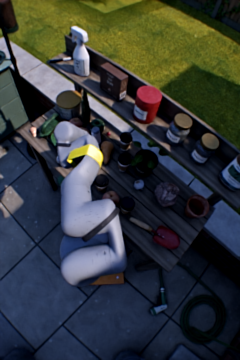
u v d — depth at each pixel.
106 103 0.896
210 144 0.720
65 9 3.467
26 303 1.498
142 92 0.777
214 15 3.898
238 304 1.637
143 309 1.576
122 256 0.521
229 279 1.727
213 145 0.720
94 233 0.512
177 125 0.745
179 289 1.665
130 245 1.502
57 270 1.637
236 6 3.502
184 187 1.135
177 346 1.467
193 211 1.076
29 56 1.990
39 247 1.700
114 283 1.631
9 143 2.068
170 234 1.007
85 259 0.516
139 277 1.680
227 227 1.439
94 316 1.519
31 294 1.533
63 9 3.494
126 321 1.526
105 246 0.539
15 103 1.878
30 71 1.891
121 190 1.093
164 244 0.984
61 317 1.488
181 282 1.690
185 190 1.129
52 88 1.814
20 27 3.127
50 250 1.696
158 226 1.034
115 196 1.002
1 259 1.613
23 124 2.180
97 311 1.538
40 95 1.928
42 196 1.880
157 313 1.571
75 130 0.707
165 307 1.559
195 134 0.843
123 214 1.042
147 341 1.471
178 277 1.706
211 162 0.824
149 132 0.852
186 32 3.484
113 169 1.138
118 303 1.580
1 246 1.656
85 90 0.934
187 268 1.727
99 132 1.124
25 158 2.016
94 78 0.954
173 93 2.723
